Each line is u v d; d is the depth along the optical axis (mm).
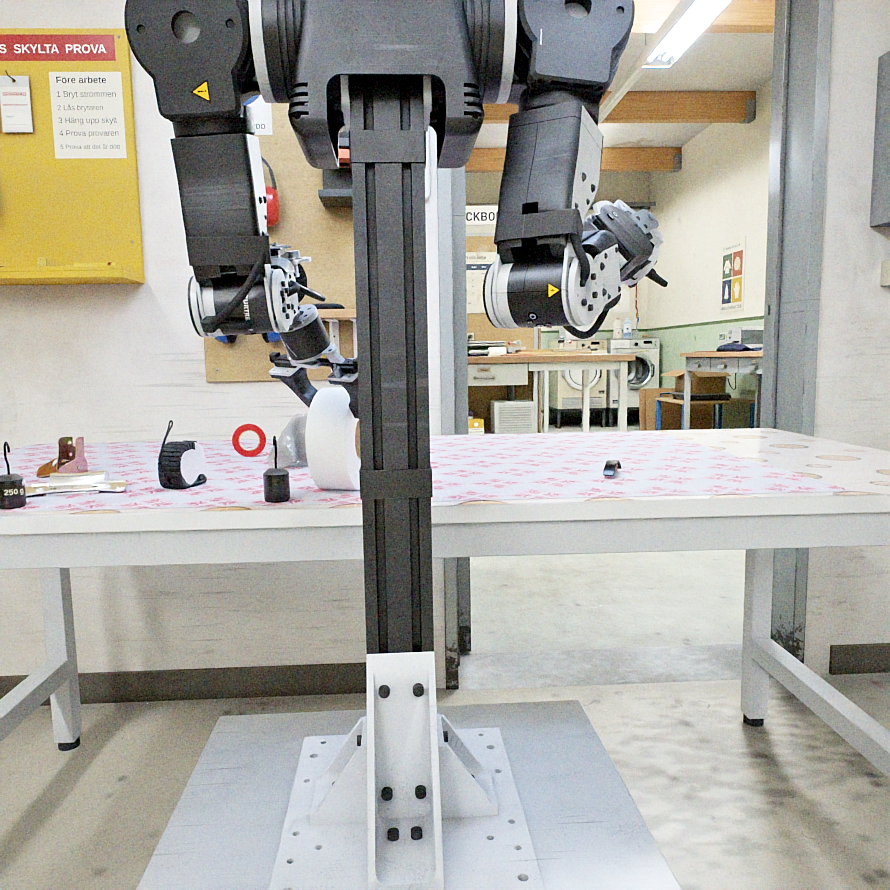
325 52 544
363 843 622
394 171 586
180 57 557
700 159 7529
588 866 603
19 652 1889
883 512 916
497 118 6252
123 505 916
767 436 1533
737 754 1608
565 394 8708
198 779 739
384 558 633
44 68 1710
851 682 1945
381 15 543
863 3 1798
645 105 6298
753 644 1688
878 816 1386
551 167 563
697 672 2011
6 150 1727
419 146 583
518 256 593
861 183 1850
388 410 608
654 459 1227
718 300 7181
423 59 548
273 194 1701
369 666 628
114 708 1874
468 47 552
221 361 1814
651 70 5834
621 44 567
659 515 897
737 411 6827
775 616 2065
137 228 1762
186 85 563
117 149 1738
